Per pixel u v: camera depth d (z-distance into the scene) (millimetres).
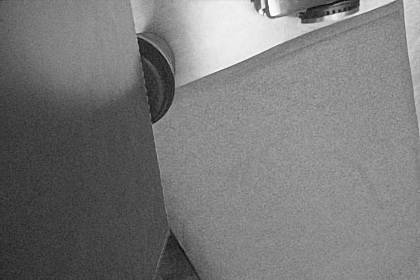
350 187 348
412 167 336
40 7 55
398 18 267
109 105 91
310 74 291
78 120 65
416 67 290
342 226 374
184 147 323
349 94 299
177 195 357
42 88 51
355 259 400
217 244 390
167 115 308
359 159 332
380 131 317
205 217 370
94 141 73
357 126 314
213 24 275
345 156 330
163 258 407
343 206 361
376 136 319
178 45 283
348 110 307
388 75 290
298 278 415
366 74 290
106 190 75
